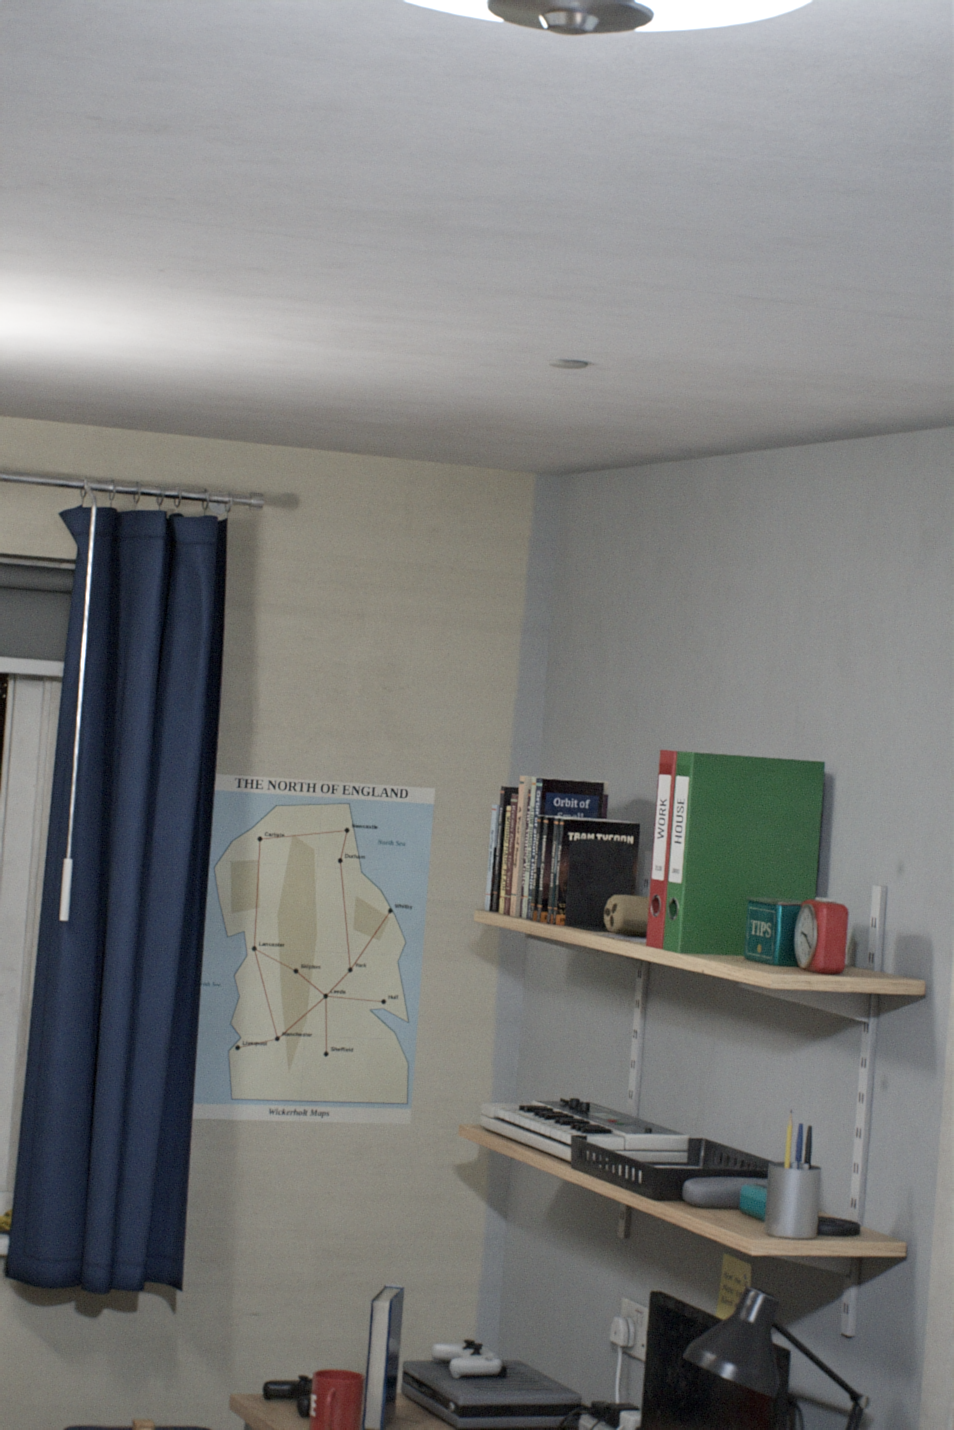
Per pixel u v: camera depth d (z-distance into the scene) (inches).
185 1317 215.58
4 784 217.64
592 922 196.97
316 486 217.73
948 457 173.23
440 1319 222.43
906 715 175.58
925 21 79.07
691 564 203.08
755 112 91.87
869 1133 176.17
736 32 81.80
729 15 68.21
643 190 106.19
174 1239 209.95
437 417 188.92
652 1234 201.51
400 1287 201.34
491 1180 223.62
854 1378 175.82
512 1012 223.93
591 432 191.24
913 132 93.10
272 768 217.01
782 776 181.10
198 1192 215.73
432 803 221.27
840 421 174.64
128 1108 207.17
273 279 134.39
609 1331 206.57
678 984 200.51
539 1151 196.64
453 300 136.86
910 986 170.22
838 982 168.61
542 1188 218.53
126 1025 205.25
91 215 120.41
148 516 206.21
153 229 122.80
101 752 206.30
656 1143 193.33
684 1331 183.04
